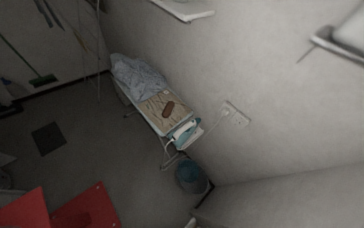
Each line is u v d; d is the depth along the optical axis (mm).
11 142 1458
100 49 1958
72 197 1264
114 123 1765
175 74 970
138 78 1075
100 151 1538
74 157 1463
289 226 434
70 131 1620
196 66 769
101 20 1587
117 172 1440
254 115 637
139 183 1411
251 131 698
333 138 448
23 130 1548
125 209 1270
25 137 1508
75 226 942
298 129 518
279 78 482
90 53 1905
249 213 642
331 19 333
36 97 1819
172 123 882
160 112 919
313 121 468
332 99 403
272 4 400
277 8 396
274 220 498
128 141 1653
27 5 1247
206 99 846
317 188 467
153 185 1419
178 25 719
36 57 1546
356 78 349
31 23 1340
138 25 1023
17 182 1269
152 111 915
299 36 390
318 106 437
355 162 436
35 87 1678
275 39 436
